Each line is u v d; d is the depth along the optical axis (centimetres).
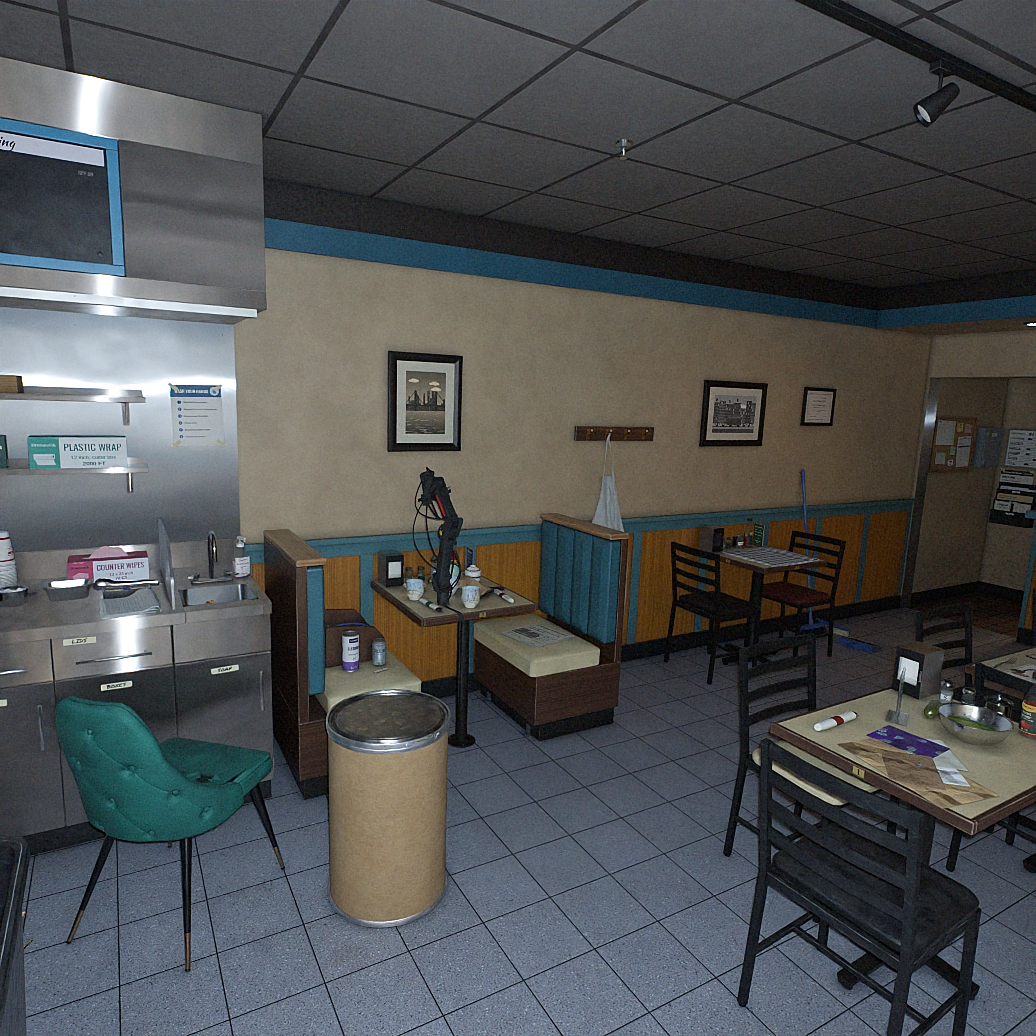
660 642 490.9
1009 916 246.5
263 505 343.9
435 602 341.2
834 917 182.7
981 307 484.3
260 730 287.2
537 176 302.9
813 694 283.2
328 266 340.7
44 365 290.6
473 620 412.2
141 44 198.2
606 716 381.6
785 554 476.5
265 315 330.2
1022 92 206.9
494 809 300.2
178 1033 190.9
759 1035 196.4
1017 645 539.3
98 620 250.2
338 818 231.1
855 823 169.9
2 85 209.4
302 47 196.7
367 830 226.0
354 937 226.8
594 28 181.5
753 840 284.8
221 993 204.0
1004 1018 204.7
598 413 434.8
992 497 683.7
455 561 385.2
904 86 207.8
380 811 224.6
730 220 363.5
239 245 248.0
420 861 233.1
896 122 233.7
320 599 290.8
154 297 237.5
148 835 210.6
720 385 478.8
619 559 367.8
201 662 271.3
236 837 275.5
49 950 217.4
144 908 236.3
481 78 212.0
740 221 364.8
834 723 220.5
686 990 210.7
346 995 204.8
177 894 243.3
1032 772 197.5
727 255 447.6
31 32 193.5
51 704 248.3
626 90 216.7
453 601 343.9
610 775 330.8
